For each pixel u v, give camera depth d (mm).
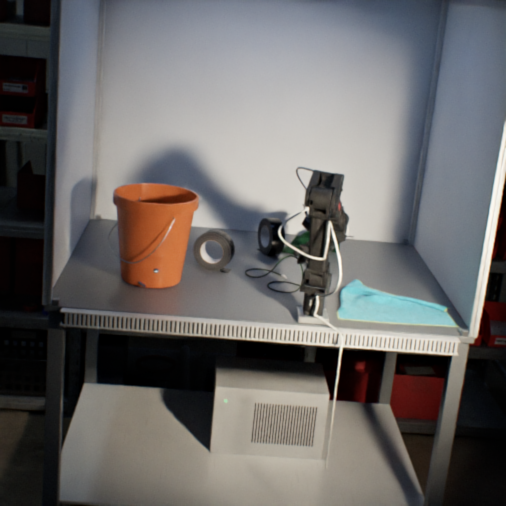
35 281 3970
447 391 2762
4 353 4135
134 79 3399
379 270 3245
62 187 2794
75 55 2842
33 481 3391
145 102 3424
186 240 2861
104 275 2924
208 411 3537
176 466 3131
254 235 3522
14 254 4018
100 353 3835
